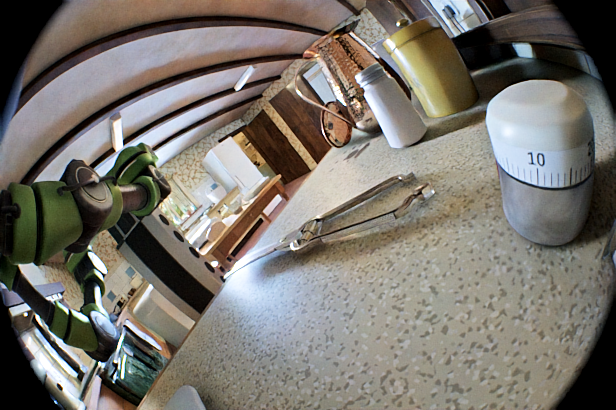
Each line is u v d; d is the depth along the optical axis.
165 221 0.680
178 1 0.588
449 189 0.123
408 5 0.974
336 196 0.248
